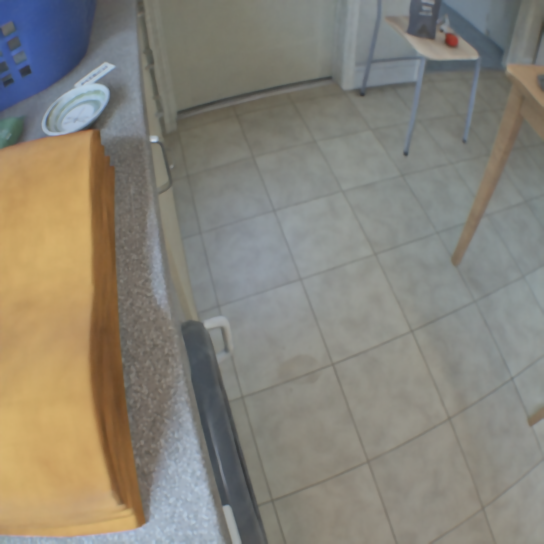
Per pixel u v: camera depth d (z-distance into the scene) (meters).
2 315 0.247
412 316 1.326
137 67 0.515
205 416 0.501
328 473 1.074
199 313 1.360
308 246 1.490
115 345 0.283
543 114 0.760
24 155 0.304
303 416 1.168
